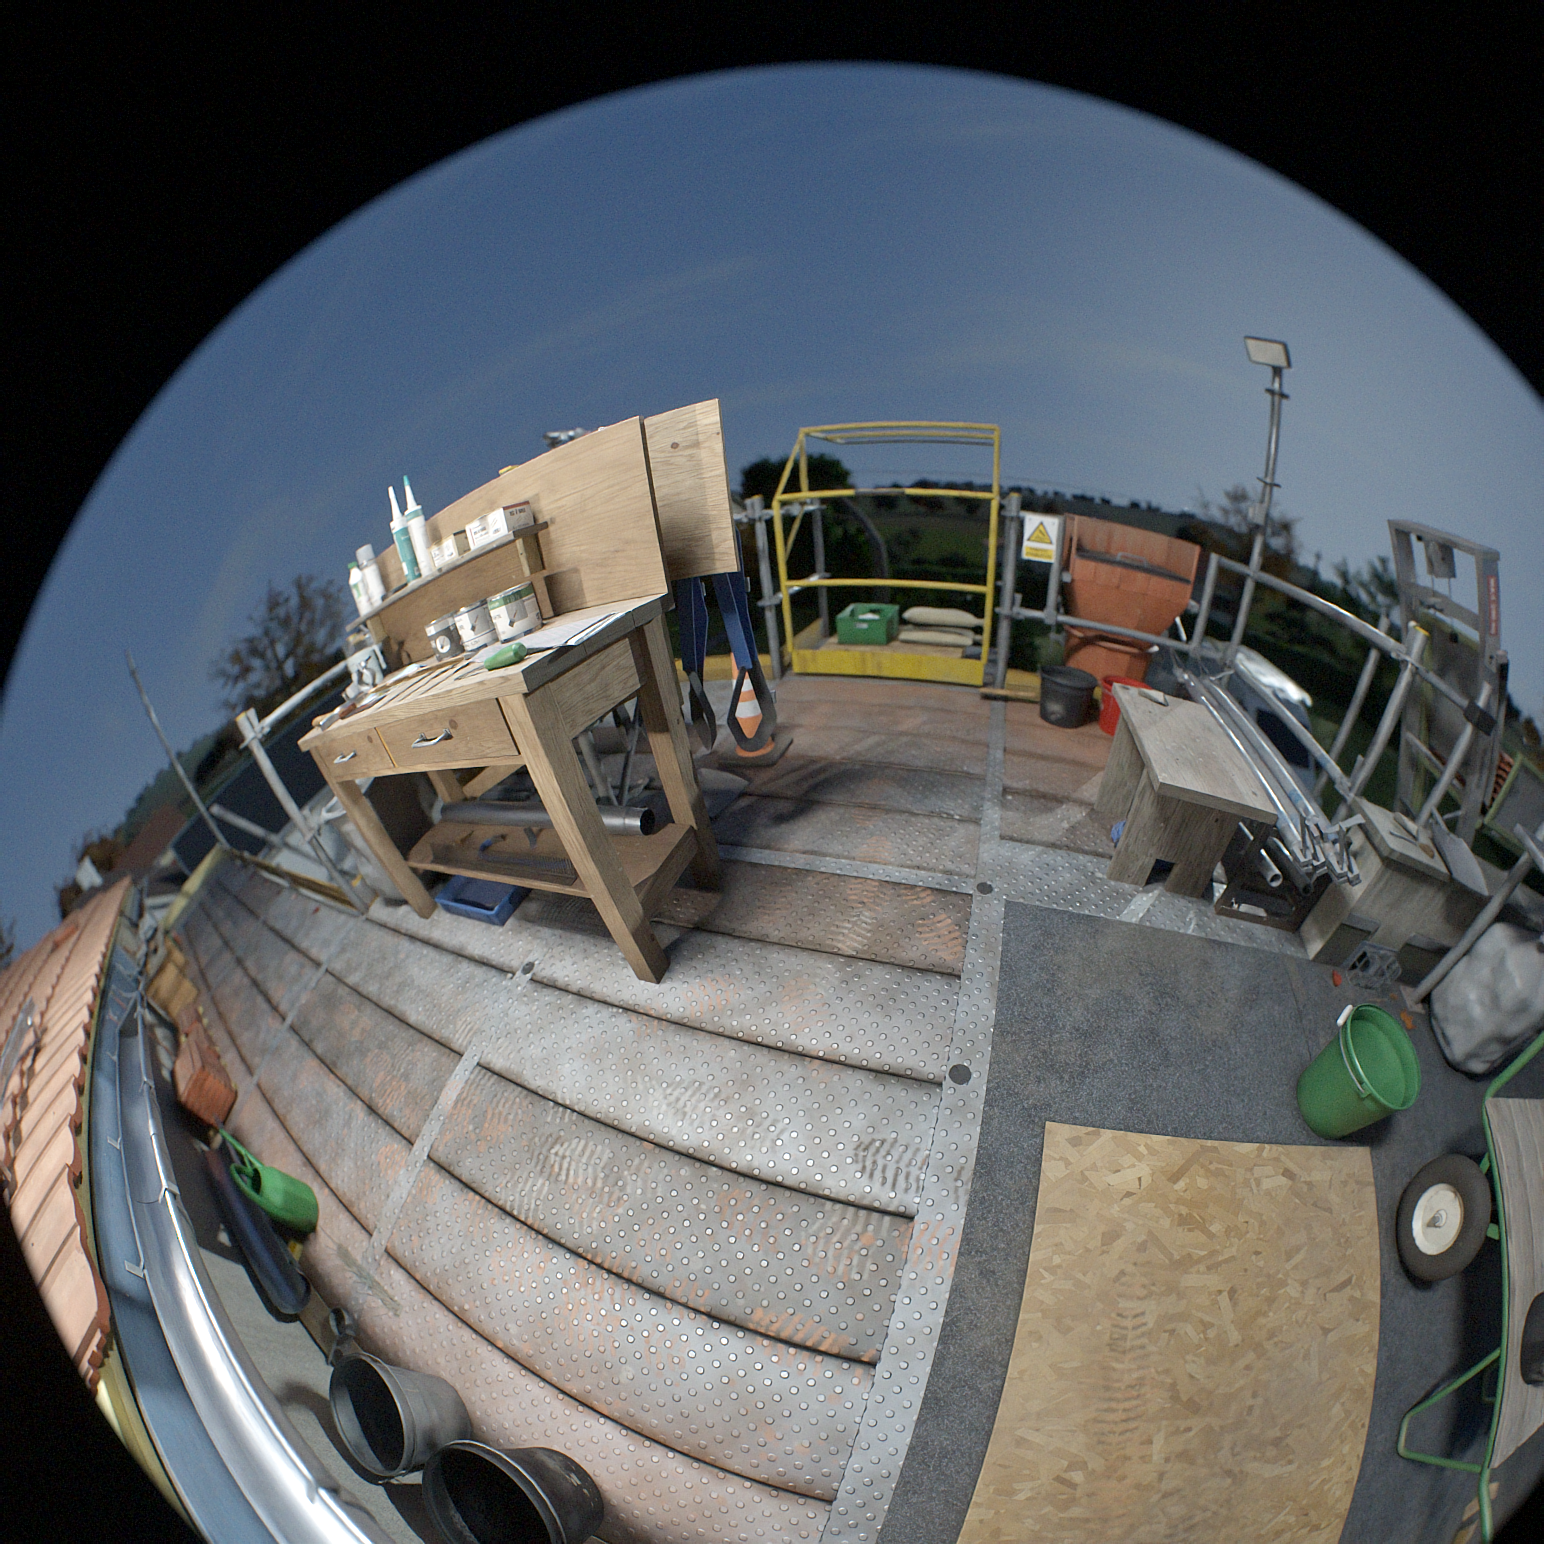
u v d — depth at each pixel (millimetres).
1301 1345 520
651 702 1031
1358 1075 683
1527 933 533
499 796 1955
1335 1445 309
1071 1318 693
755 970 1275
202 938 1649
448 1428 439
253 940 1540
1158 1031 1086
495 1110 1015
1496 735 575
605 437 589
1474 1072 724
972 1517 450
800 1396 643
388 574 832
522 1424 537
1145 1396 558
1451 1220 429
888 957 1282
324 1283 618
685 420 640
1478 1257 409
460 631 799
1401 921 929
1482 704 529
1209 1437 457
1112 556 1849
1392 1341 418
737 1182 924
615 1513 438
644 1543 399
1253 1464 374
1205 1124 915
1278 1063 979
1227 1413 480
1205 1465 415
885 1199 893
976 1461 536
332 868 1344
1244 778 1046
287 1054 1081
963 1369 663
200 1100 727
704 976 1269
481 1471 389
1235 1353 563
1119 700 1374
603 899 1025
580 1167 935
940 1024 1146
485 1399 555
